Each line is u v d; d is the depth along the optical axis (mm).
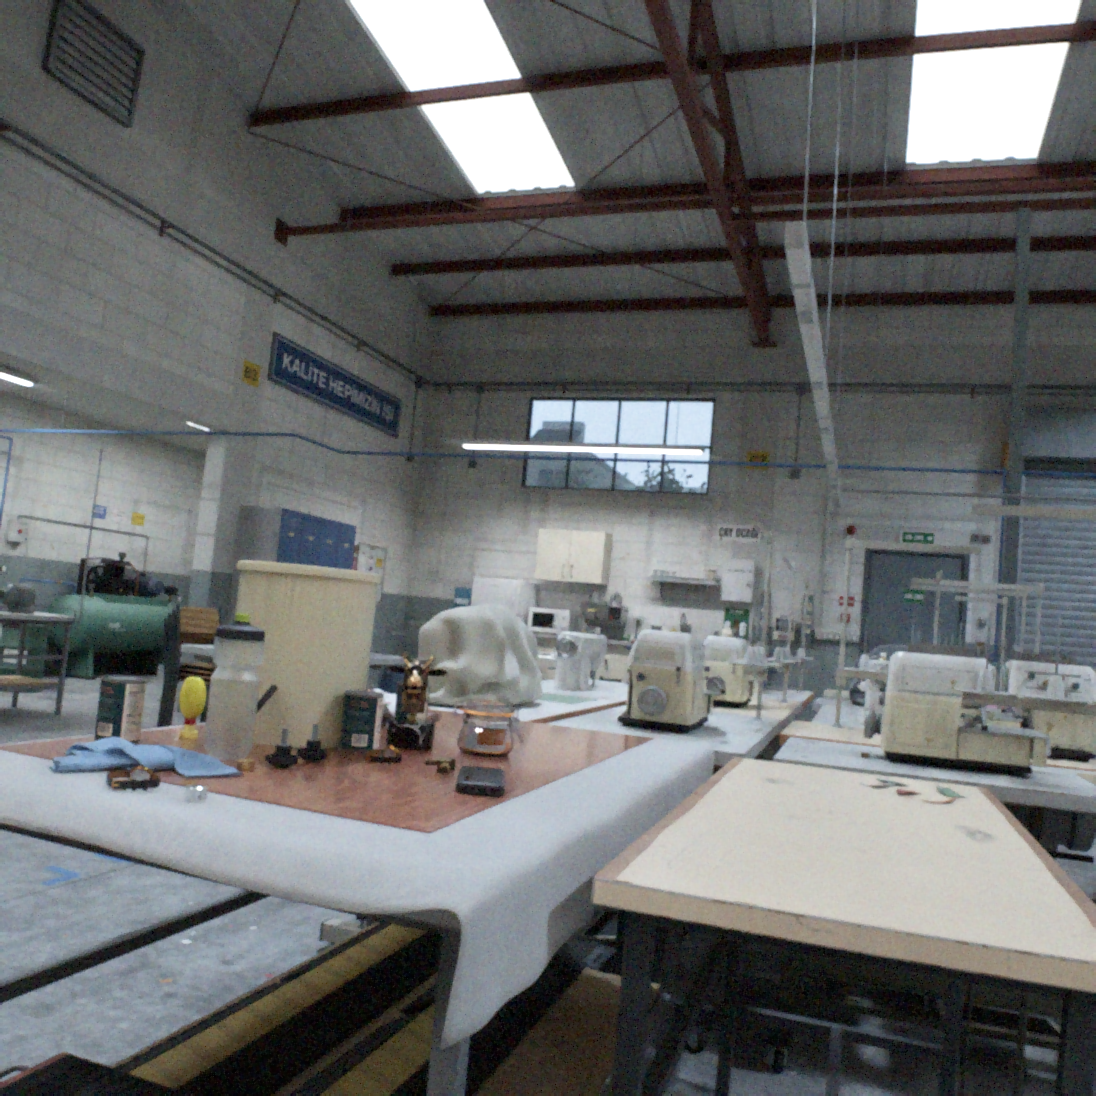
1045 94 6306
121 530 10484
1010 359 8976
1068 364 8796
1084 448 8412
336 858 879
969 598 5329
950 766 2279
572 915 1082
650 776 1558
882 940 890
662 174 7842
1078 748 2605
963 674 2231
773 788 1704
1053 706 2039
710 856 1130
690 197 7879
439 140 7744
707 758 2006
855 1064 2221
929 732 2224
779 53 6200
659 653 2537
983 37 5764
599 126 7303
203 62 7075
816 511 9449
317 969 1822
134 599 9962
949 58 6118
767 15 5949
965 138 6894
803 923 915
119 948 1458
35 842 3440
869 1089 2094
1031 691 2655
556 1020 1792
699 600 9749
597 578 9825
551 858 998
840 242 8498
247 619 1389
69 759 1188
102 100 6161
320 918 2947
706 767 2002
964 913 962
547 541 10054
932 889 1053
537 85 6786
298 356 8519
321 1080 1409
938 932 888
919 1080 2156
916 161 7258
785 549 9511
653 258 9097
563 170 8036
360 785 1261
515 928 900
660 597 9883
